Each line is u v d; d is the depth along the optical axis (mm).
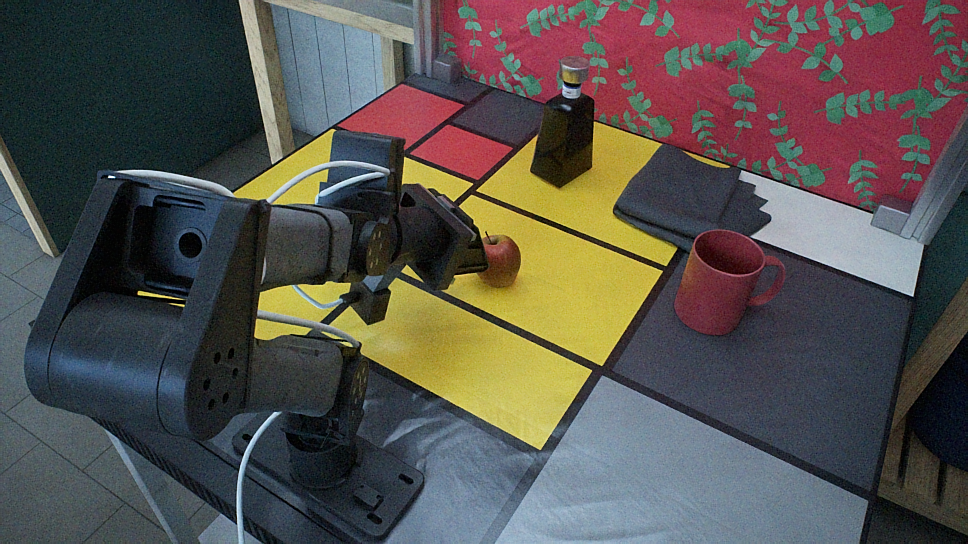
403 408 721
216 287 324
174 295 357
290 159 1053
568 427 710
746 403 740
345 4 1399
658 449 694
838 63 913
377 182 614
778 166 1042
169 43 2165
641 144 1117
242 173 2446
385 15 1363
